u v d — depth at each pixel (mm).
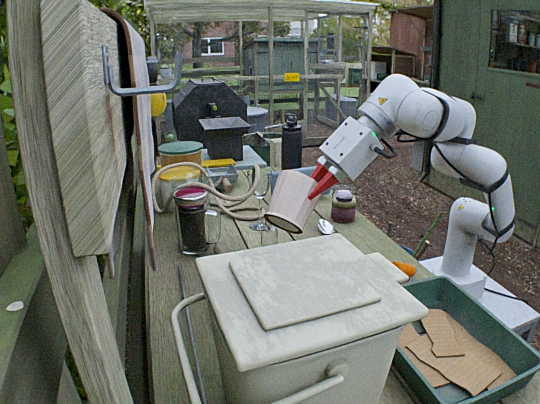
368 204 3604
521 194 2824
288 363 362
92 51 208
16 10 168
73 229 208
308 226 1111
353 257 515
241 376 384
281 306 409
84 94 187
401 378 586
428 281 747
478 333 655
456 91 3419
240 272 471
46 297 308
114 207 263
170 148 1331
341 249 536
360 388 433
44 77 179
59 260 222
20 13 170
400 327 403
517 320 926
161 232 1078
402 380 583
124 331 755
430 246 2814
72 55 178
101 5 2651
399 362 585
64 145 192
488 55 2938
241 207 1214
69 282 228
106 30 276
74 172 198
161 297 797
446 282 749
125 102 435
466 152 777
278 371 371
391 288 447
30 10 171
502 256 2659
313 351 365
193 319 733
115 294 745
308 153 5243
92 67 207
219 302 427
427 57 6694
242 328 387
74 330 240
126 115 438
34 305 275
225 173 1530
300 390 395
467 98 3293
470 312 680
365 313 406
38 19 174
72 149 194
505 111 2877
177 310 526
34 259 319
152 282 848
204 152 2107
